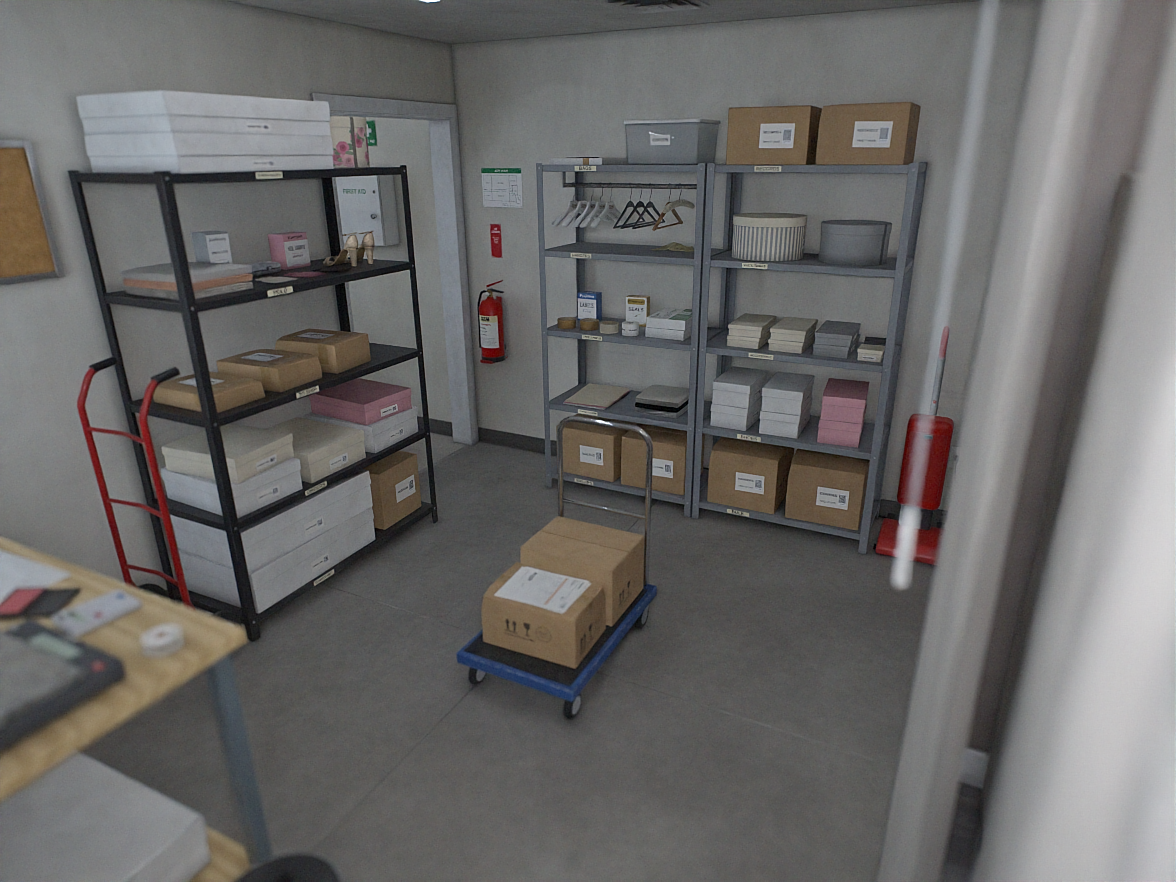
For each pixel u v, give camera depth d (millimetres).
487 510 4179
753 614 3223
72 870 1675
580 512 4149
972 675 1426
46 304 2656
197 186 3091
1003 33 3179
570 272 4461
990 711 2259
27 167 2525
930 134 3414
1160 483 489
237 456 2911
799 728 2584
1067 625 847
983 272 3494
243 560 2953
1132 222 844
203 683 2823
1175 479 481
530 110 4249
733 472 3917
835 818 2234
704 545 3792
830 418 3610
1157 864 283
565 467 4407
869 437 3733
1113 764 548
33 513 2723
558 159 3798
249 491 2970
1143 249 731
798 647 3007
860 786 2346
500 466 4766
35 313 2629
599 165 3683
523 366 4828
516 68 4207
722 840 2165
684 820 2231
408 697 2743
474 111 4408
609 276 4355
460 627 3147
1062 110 969
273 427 3525
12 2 2431
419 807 2281
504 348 4768
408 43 4033
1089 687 555
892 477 3987
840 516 3732
